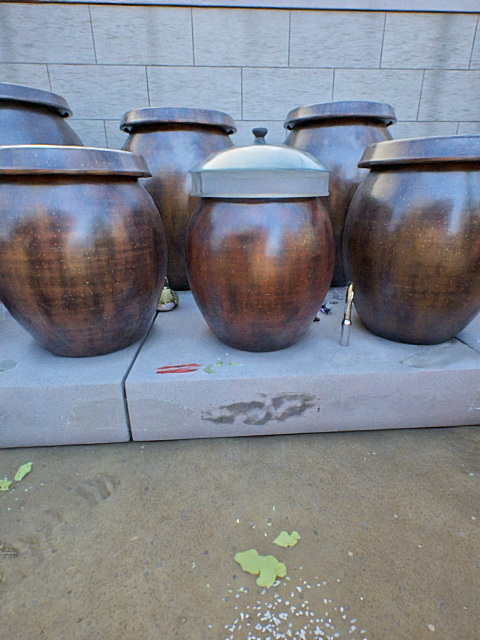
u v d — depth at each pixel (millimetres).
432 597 478
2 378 722
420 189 700
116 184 700
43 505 617
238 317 740
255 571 509
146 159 1093
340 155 1116
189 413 742
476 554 529
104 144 1526
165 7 1375
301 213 686
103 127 1503
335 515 594
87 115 1484
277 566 516
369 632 441
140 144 1107
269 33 1427
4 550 540
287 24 1420
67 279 662
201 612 460
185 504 615
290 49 1450
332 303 1167
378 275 787
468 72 1523
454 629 445
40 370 752
